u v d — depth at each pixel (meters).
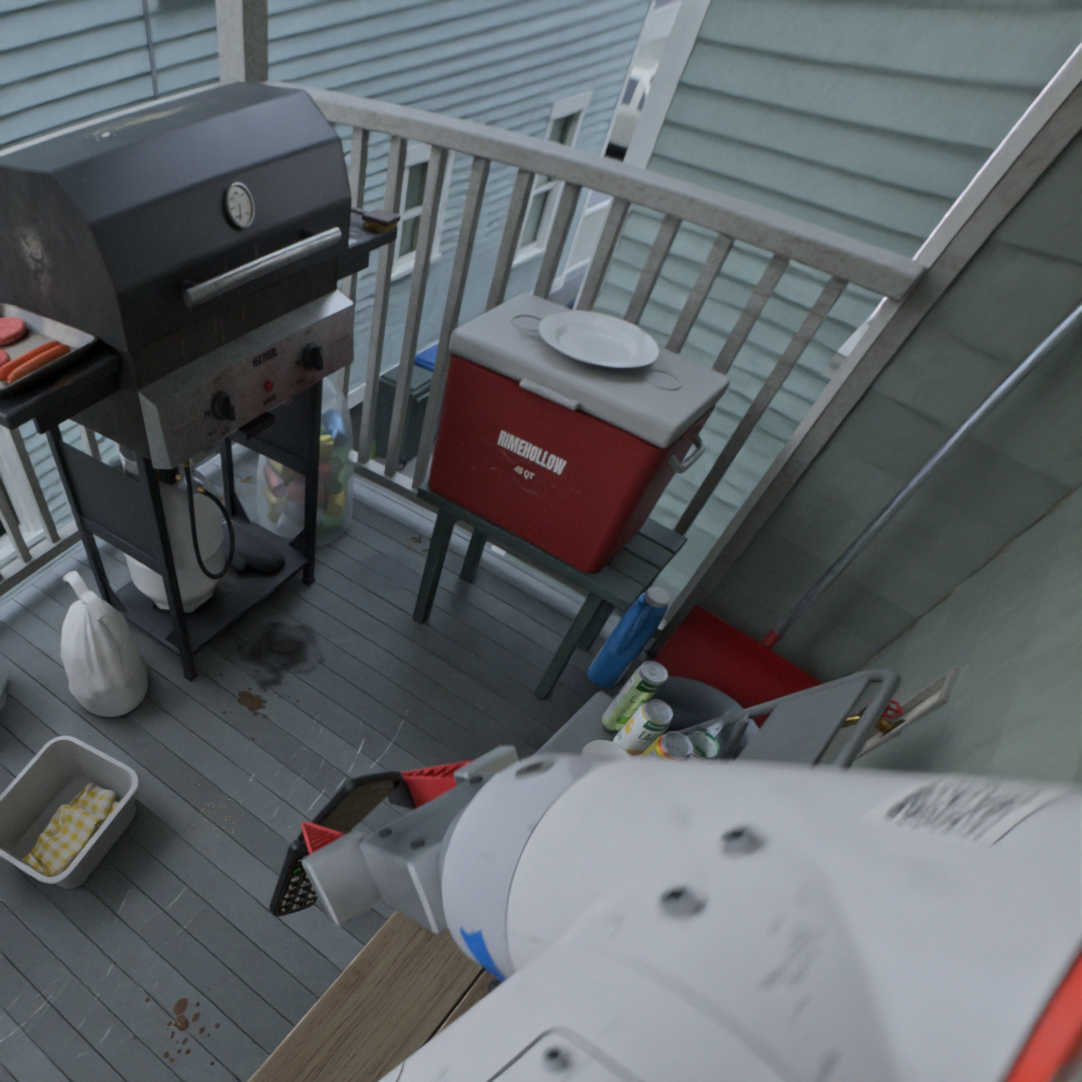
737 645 1.446
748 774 0.108
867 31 1.860
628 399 1.004
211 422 1.071
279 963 1.437
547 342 1.080
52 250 0.810
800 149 2.116
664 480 1.199
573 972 0.095
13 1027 1.384
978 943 0.062
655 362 1.063
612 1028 0.082
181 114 0.813
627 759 0.143
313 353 1.113
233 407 1.049
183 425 1.032
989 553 1.049
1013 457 0.925
